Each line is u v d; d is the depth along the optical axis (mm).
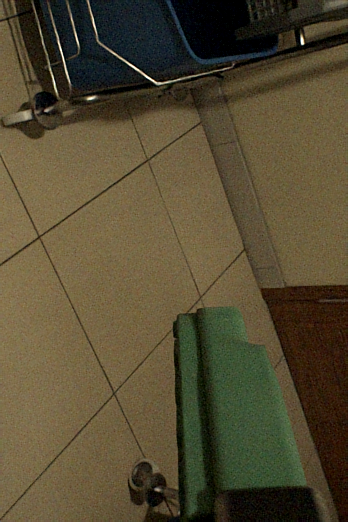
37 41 1297
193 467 70
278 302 1947
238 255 1874
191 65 1102
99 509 1375
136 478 1442
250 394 80
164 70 1096
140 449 1493
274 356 2010
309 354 1990
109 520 1398
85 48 1127
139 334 1505
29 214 1263
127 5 1024
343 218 1680
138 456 1482
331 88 1517
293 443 72
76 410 1335
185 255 1663
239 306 1860
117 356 1442
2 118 1220
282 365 2048
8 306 1210
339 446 2131
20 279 1236
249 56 1161
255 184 1772
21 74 1261
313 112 1572
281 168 1702
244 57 1147
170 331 1603
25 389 1233
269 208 1789
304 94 1561
